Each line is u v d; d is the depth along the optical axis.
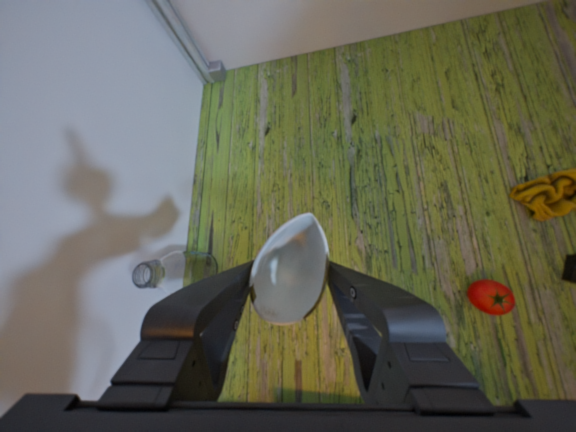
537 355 0.321
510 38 0.440
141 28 0.397
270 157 0.503
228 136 0.545
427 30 0.487
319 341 0.392
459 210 0.389
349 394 0.363
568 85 0.395
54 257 0.253
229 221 0.489
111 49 0.337
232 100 0.569
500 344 0.334
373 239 0.411
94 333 0.293
